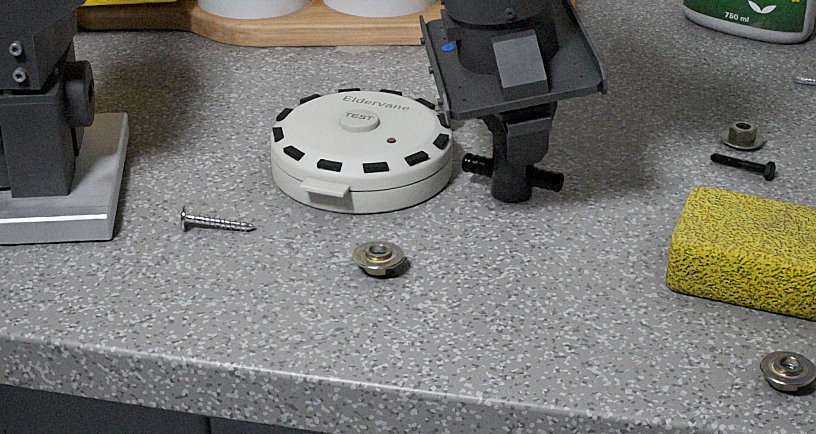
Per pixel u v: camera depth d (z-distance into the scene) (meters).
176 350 0.683
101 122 0.864
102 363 0.690
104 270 0.746
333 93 0.942
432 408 0.660
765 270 0.701
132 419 0.779
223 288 0.732
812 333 0.698
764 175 0.836
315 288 0.733
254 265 0.752
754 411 0.642
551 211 0.805
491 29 0.731
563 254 0.764
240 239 0.776
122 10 1.032
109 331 0.697
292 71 0.974
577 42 0.764
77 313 0.710
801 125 0.907
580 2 1.094
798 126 0.905
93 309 0.714
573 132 0.894
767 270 0.700
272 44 1.009
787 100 0.940
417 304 0.720
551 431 0.653
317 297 0.725
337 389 0.666
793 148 0.877
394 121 0.829
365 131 0.816
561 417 0.647
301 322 0.705
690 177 0.842
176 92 0.943
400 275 0.744
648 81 0.964
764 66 0.990
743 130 0.871
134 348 0.684
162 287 0.732
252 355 0.680
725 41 1.029
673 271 0.723
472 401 0.653
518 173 0.801
